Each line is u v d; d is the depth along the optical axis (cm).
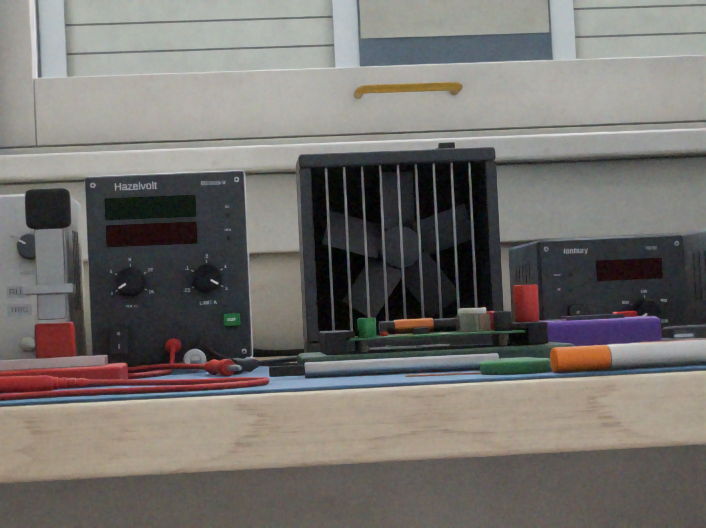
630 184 149.0
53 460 76.2
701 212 149.5
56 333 95.6
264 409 77.1
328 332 93.1
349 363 88.8
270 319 147.2
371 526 147.2
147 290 116.6
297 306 147.4
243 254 117.3
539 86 156.4
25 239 122.7
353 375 89.0
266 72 154.2
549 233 148.2
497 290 125.3
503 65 156.2
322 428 77.3
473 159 125.5
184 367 103.7
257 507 146.4
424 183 130.5
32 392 80.2
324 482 147.0
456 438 77.9
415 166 125.4
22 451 76.1
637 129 156.8
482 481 148.2
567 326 107.7
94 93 152.8
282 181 146.3
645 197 149.1
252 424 77.1
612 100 156.9
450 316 130.2
